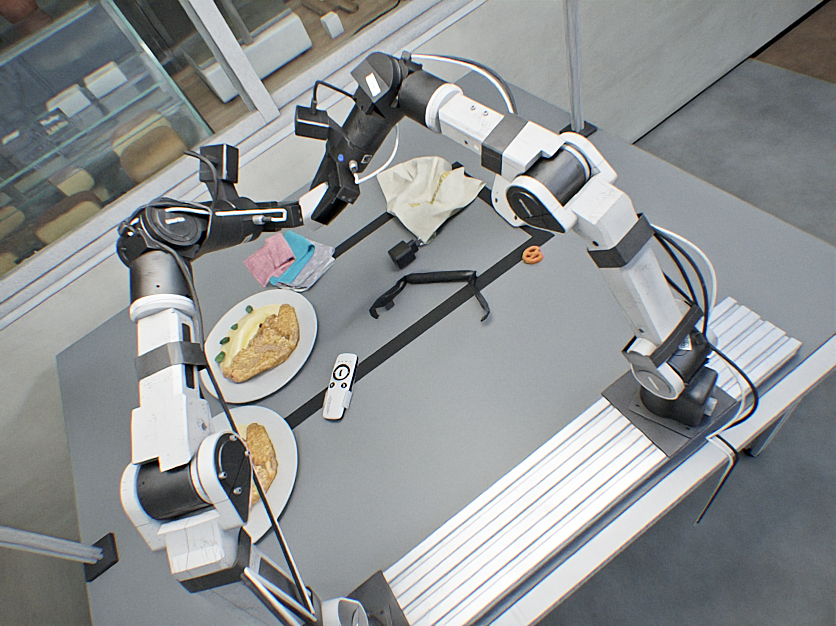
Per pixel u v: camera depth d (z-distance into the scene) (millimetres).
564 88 1799
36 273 1261
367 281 1121
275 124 1355
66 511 1727
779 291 831
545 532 706
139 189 1275
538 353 900
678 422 719
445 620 686
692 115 2210
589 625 1328
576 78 1059
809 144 1945
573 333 901
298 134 662
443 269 1074
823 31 2287
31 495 1607
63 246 1257
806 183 1856
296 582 518
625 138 2170
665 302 593
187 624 822
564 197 544
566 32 990
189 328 496
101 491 1023
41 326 1304
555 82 1759
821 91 2069
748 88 2198
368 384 972
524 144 547
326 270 1178
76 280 1282
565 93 1817
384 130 675
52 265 1270
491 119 574
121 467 1041
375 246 1175
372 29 1381
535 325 933
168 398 449
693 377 643
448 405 897
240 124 1311
